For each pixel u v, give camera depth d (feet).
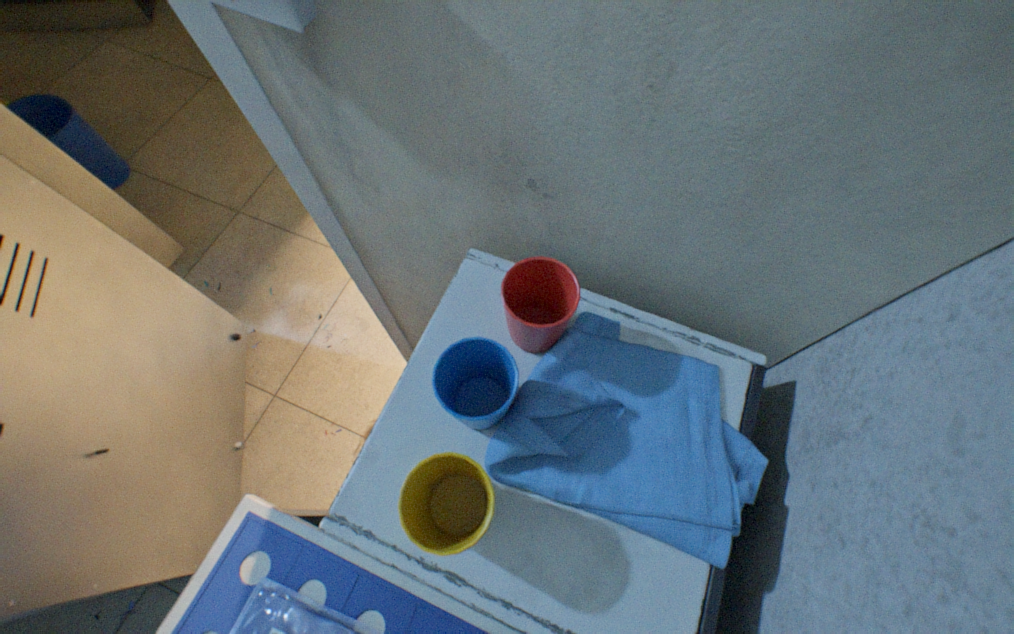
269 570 2.093
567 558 1.255
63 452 2.760
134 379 3.382
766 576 1.340
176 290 4.051
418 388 1.452
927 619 0.852
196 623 2.012
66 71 6.997
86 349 3.035
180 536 3.559
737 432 1.379
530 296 1.496
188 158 6.353
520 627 1.189
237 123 6.633
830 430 1.308
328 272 5.617
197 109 6.737
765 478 1.548
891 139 0.895
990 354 0.929
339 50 1.271
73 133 5.430
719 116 0.988
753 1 0.788
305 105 1.555
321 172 1.917
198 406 4.052
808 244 1.197
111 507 3.008
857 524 1.082
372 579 2.076
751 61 0.869
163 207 6.006
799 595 1.180
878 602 0.957
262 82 1.543
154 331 3.680
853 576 1.039
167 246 5.501
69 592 2.670
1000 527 0.794
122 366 3.295
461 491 1.313
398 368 5.111
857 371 1.293
